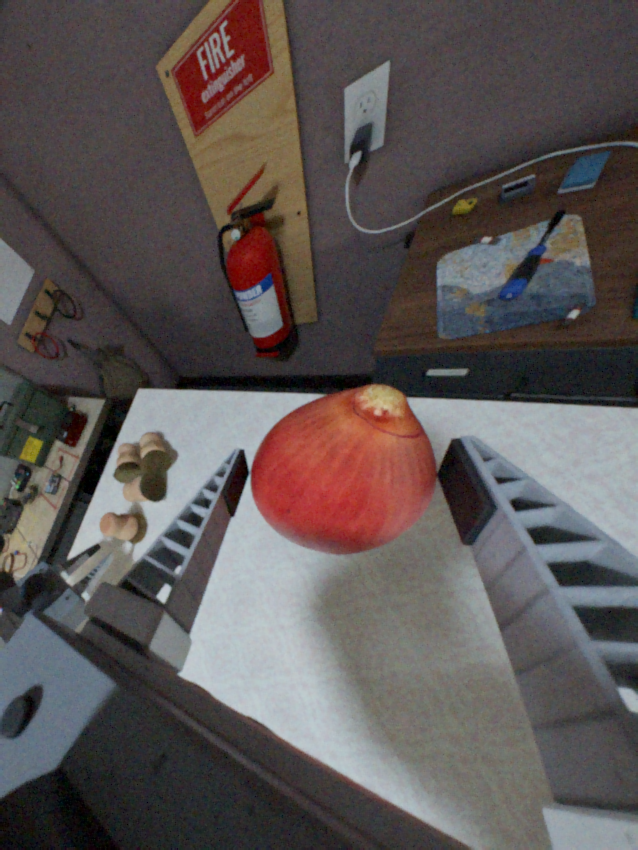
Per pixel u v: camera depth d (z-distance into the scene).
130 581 0.079
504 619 0.051
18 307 0.981
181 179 0.649
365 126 0.439
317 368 1.140
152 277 1.015
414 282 0.459
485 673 0.222
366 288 0.725
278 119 0.476
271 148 0.519
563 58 0.310
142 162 0.645
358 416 0.074
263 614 0.353
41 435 0.954
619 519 0.199
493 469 0.064
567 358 0.345
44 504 0.901
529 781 0.191
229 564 0.405
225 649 0.372
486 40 0.324
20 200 0.886
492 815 0.196
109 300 1.250
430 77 0.371
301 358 1.120
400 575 0.277
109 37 0.460
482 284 0.394
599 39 0.287
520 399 0.441
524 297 0.358
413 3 0.321
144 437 0.550
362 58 0.381
